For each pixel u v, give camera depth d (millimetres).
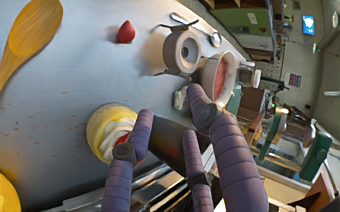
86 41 125
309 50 3336
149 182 235
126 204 52
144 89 208
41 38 83
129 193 59
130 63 177
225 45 381
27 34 71
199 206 74
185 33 171
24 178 92
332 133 1682
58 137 126
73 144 143
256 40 2296
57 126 124
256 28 1801
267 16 1308
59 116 124
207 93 277
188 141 119
